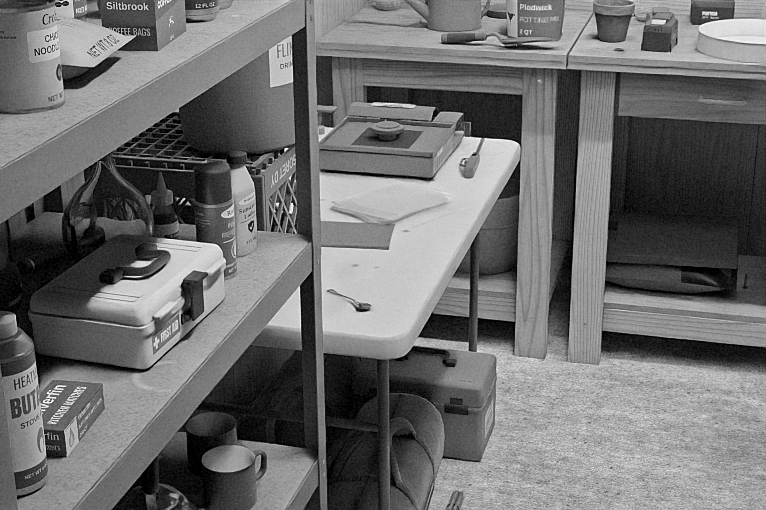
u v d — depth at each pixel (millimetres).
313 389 2290
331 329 2316
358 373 3298
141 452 1575
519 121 4172
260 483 2226
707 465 3275
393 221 2808
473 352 3396
